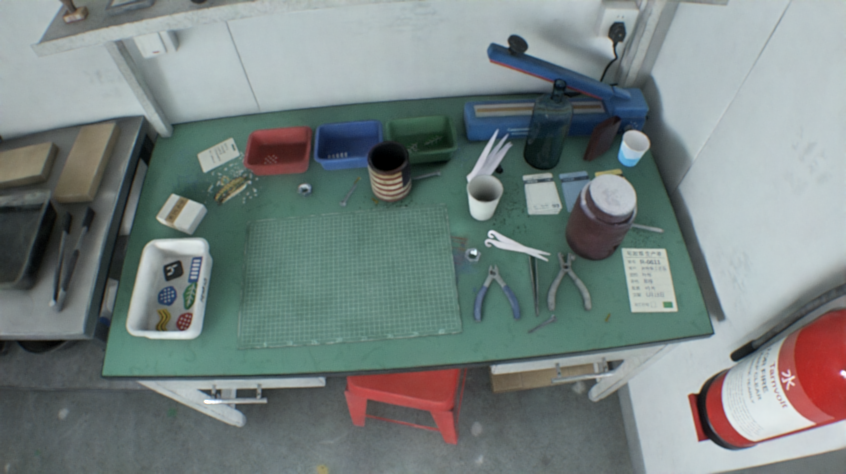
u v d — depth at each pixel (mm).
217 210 1105
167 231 1079
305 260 1034
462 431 1561
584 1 1028
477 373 1658
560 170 1147
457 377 1230
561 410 1586
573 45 1142
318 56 1121
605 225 906
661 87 1178
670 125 1158
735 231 924
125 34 728
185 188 1140
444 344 944
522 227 1071
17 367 1417
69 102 1128
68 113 1160
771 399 603
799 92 695
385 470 1500
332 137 1195
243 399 1026
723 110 924
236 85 1169
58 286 942
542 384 1588
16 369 1414
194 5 741
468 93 1269
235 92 1189
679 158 1131
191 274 1017
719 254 989
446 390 1192
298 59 1122
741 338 914
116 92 1128
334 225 1076
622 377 1311
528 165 1154
